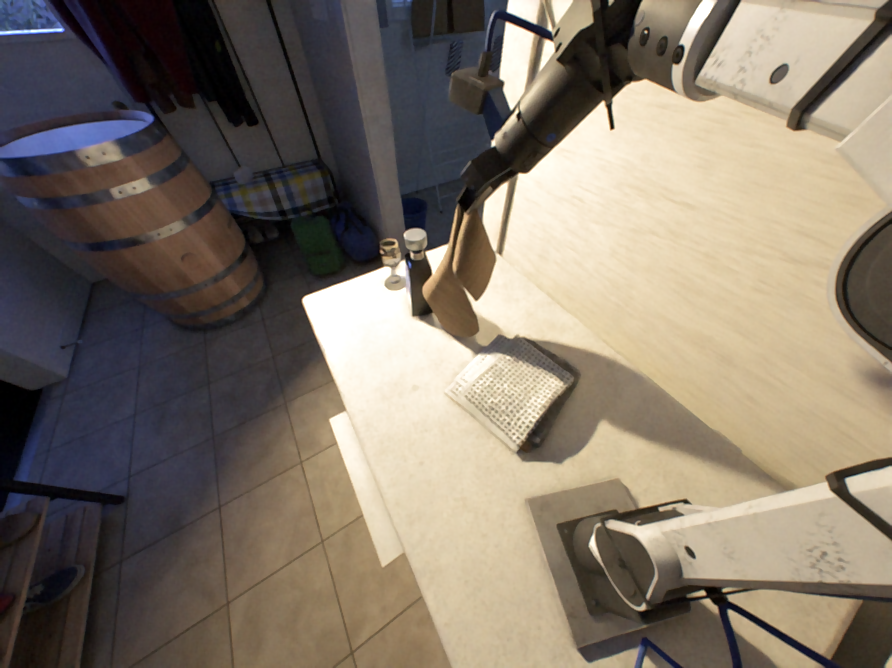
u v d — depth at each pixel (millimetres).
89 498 1036
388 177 1604
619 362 532
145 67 1346
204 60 1493
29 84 1371
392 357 547
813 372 387
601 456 428
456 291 480
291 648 885
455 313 517
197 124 1742
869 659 326
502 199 750
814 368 384
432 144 2580
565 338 569
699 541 185
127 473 1211
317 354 1584
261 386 1463
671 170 427
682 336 515
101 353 1611
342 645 887
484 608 327
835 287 98
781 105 120
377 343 568
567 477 411
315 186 2030
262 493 1155
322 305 638
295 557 1025
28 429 1340
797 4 112
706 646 306
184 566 1014
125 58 1285
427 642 889
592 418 465
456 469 420
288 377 1494
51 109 1448
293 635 903
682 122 394
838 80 104
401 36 1955
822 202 322
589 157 523
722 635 311
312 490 1159
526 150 274
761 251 380
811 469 434
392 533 388
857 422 371
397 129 2343
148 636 907
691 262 454
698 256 443
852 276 93
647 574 211
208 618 930
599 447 436
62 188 1034
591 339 566
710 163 387
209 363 1557
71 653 840
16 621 758
